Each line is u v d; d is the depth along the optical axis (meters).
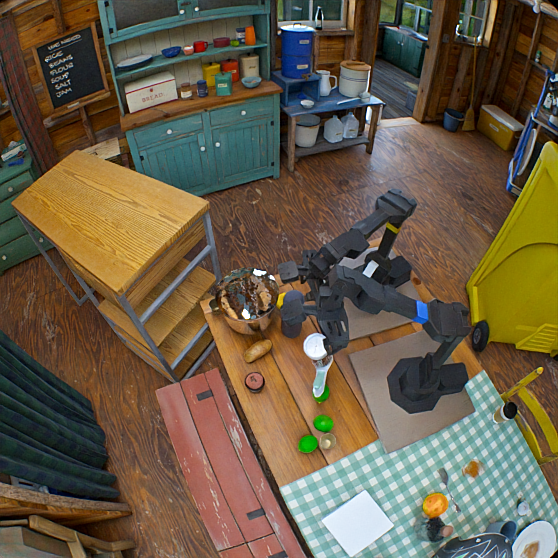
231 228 2.594
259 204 2.753
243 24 2.128
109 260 1.139
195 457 1.229
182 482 1.534
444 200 2.831
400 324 1.232
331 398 1.089
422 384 0.979
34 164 1.787
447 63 3.083
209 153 2.482
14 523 0.670
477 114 4.054
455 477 0.888
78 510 0.936
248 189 2.869
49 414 1.115
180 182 2.577
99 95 2.087
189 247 1.396
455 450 0.946
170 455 1.622
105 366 1.920
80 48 1.730
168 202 1.312
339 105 2.649
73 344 2.000
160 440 1.670
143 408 1.776
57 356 1.940
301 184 2.907
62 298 2.217
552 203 1.221
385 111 3.876
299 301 0.727
